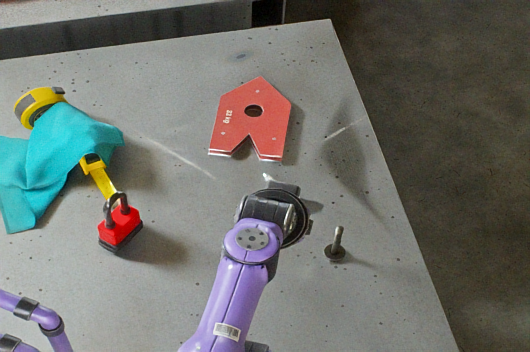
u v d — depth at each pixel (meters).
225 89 1.425
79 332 1.203
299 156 1.361
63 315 1.215
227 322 0.780
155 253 1.268
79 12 1.503
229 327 0.778
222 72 1.443
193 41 1.476
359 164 1.356
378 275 1.258
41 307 0.916
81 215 1.298
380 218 1.307
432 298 1.242
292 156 1.361
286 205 0.865
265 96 1.400
